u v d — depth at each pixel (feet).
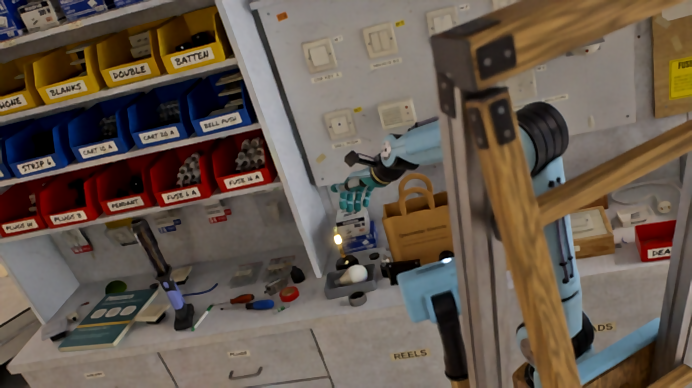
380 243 6.994
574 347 4.226
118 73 5.742
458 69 2.100
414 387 6.522
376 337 6.207
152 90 6.502
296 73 6.133
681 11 5.685
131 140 6.229
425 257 6.381
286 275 6.934
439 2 5.673
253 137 6.708
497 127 2.148
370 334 6.193
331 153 6.552
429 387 6.504
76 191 6.890
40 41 6.417
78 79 5.756
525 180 2.252
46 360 6.726
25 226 6.727
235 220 7.356
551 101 6.062
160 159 6.507
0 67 6.315
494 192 2.293
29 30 5.693
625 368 4.198
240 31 5.559
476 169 2.383
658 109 6.176
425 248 6.323
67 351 6.760
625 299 5.715
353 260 6.612
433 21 5.739
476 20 2.151
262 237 7.449
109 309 7.179
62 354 6.742
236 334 6.290
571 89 5.985
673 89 6.060
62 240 7.727
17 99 5.950
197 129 5.909
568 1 2.106
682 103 6.125
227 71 6.322
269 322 6.244
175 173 6.742
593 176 2.610
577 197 2.579
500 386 3.263
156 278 6.291
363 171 4.945
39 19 5.627
